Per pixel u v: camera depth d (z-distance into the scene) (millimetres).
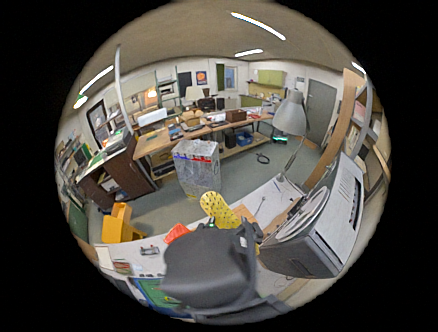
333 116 1653
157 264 285
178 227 487
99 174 913
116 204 838
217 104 3791
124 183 1105
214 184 1184
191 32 786
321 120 2094
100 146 2101
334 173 194
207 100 3638
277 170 1862
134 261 240
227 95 3971
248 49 1854
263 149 2382
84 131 1234
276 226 417
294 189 654
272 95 2163
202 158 978
